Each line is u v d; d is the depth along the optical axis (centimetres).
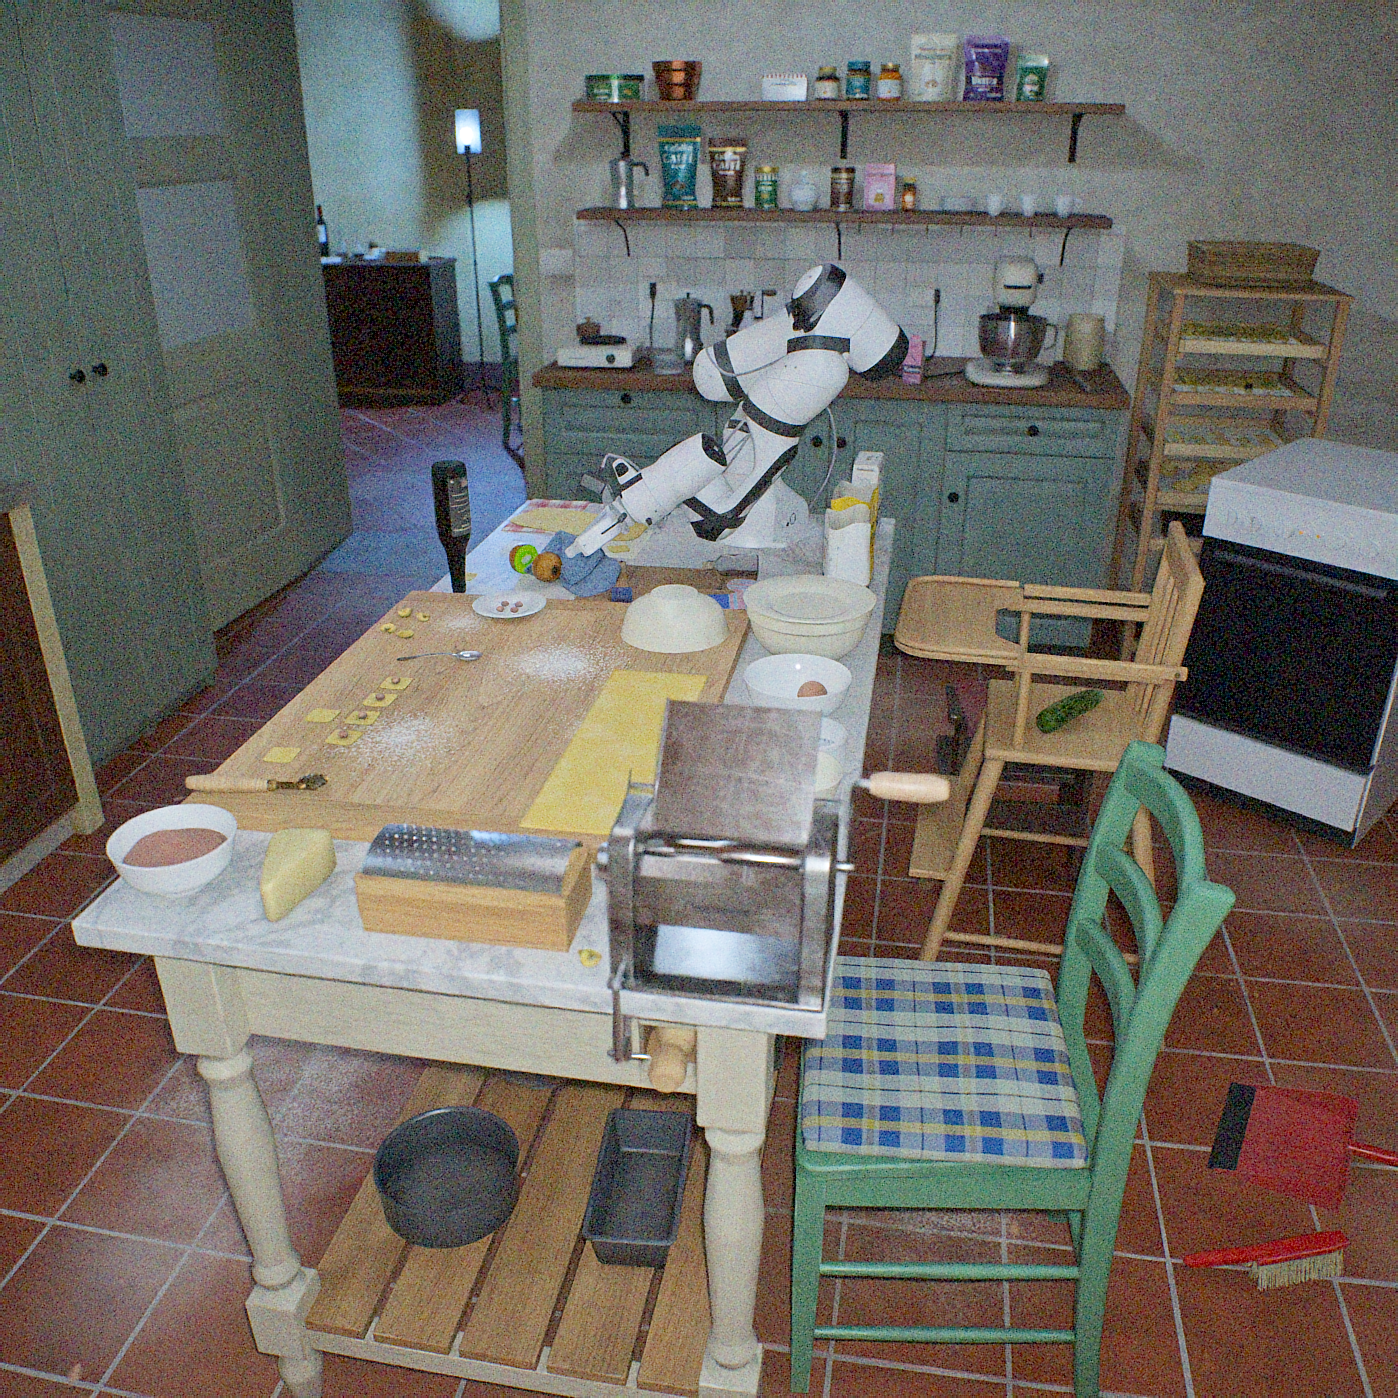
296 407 474.3
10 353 285.0
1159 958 135.4
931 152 382.6
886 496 381.5
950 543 384.1
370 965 122.5
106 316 318.5
